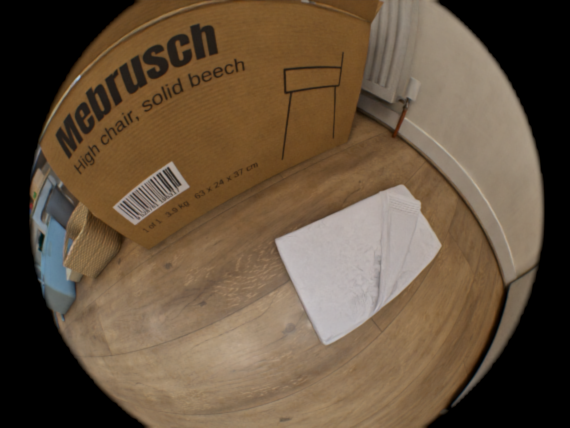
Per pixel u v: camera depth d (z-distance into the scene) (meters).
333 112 0.323
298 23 0.122
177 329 0.203
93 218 0.190
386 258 0.244
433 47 0.137
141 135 0.139
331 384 0.154
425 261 0.250
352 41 0.174
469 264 0.227
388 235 0.267
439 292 0.215
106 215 0.158
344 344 0.197
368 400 0.115
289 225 0.315
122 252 0.275
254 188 0.364
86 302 0.155
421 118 0.375
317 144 0.384
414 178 0.380
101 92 0.051
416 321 0.195
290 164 0.386
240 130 0.240
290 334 0.213
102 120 0.078
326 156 0.416
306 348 0.199
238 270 0.271
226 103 0.190
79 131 0.052
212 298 0.243
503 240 0.164
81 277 0.193
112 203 0.159
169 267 0.268
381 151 0.436
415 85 0.275
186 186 0.253
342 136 0.416
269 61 0.166
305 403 0.132
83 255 0.158
